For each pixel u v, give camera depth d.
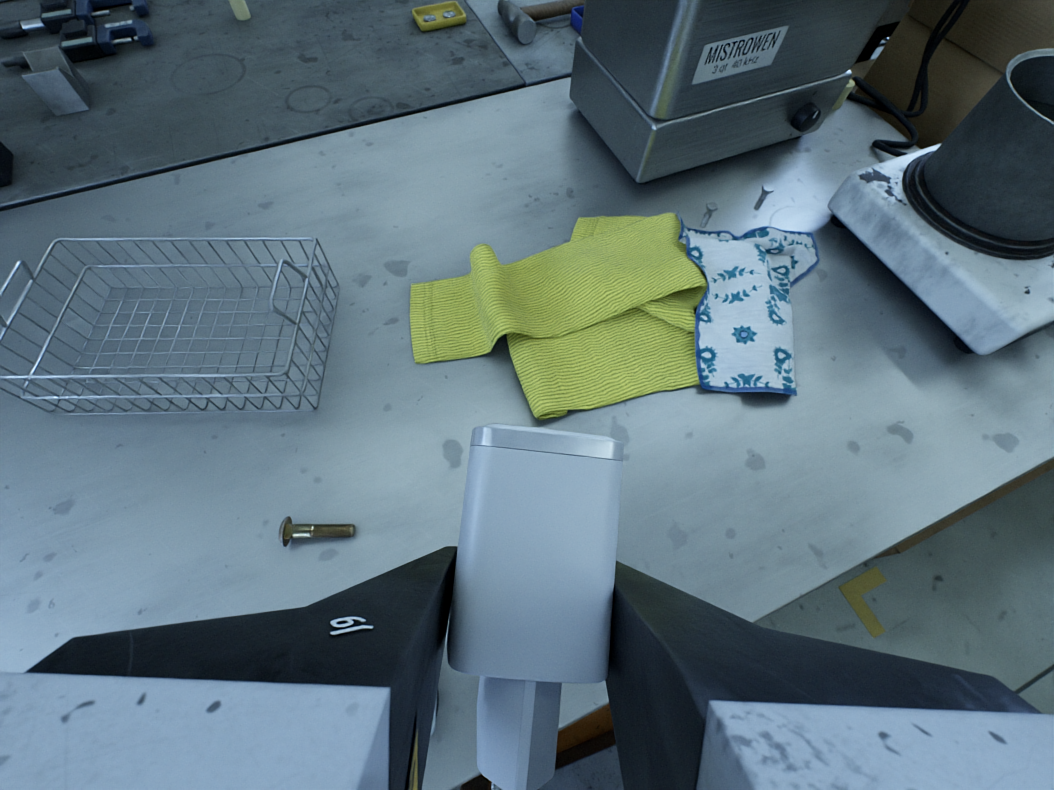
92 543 0.375
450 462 0.413
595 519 0.082
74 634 0.346
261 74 0.666
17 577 0.362
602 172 0.591
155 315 0.475
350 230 0.535
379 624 0.060
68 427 0.419
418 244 0.528
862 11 0.484
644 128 0.516
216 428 0.422
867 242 0.520
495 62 0.695
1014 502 1.340
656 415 0.439
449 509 0.394
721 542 0.388
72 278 0.494
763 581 0.375
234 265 0.464
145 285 0.492
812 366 0.468
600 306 0.479
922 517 0.402
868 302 0.507
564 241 0.536
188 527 0.382
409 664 0.053
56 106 0.604
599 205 0.564
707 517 0.397
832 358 0.473
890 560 1.258
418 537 0.383
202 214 0.540
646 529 0.391
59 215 0.534
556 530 0.081
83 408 0.417
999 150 0.415
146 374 0.366
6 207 0.544
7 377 0.362
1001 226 0.444
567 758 0.817
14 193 0.548
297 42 0.705
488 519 0.080
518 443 0.082
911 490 0.412
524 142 0.613
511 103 0.650
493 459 0.082
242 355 0.457
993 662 1.154
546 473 0.082
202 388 0.440
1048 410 0.452
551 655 0.078
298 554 0.375
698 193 0.578
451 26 0.734
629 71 0.505
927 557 1.264
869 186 0.501
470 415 0.434
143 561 0.370
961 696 0.051
